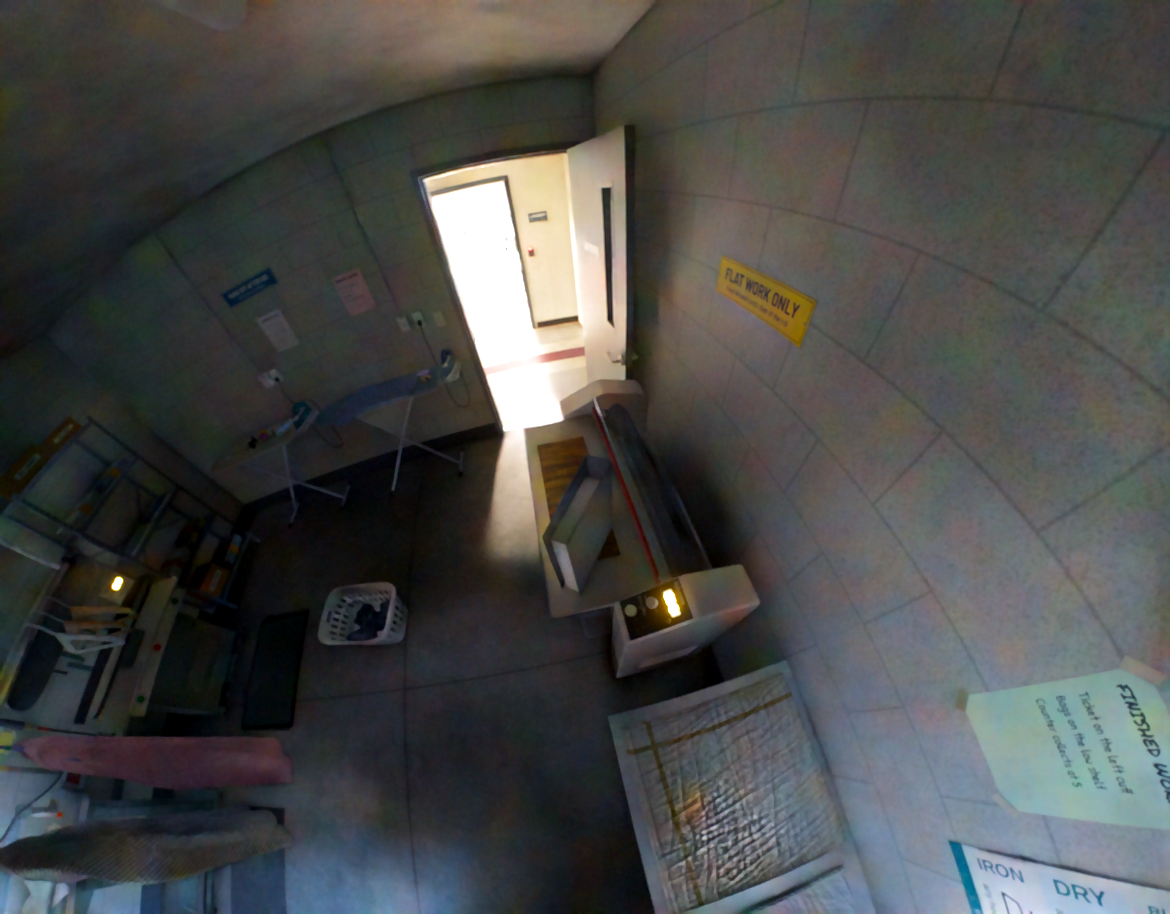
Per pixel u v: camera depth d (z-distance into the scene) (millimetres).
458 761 1462
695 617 786
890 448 442
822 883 519
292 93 447
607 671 1698
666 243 968
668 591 847
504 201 6112
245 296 1270
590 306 1830
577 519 729
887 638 511
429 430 2650
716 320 861
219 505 2268
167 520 1707
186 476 1918
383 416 2388
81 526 926
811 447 645
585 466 847
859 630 589
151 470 1579
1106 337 114
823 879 519
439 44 479
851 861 536
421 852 1191
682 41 407
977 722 313
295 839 1161
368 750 1483
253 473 2351
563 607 935
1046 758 201
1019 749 241
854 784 605
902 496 439
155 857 294
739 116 422
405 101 825
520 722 1572
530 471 1257
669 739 788
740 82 365
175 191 580
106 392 1165
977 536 315
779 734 755
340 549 2309
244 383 1699
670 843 637
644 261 1201
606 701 1609
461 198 5796
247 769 620
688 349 1099
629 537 1052
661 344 1326
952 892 288
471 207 6043
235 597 2115
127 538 1350
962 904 261
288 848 1126
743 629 1188
